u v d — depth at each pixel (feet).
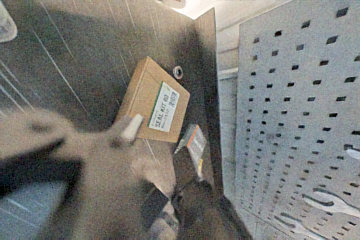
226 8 0.911
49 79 0.342
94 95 0.438
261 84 0.850
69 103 0.383
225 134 1.538
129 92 0.496
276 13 0.643
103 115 0.471
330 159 0.795
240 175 1.469
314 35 0.595
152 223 0.561
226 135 1.535
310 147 0.838
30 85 0.315
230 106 1.294
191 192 0.217
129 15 0.512
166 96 0.618
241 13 0.860
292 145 0.909
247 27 0.750
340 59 0.579
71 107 0.388
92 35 0.413
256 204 1.535
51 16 0.332
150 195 0.701
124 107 0.477
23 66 0.303
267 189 1.289
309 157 0.872
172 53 0.770
